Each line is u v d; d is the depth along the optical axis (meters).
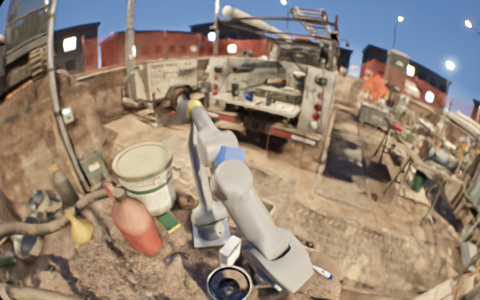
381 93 5.632
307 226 1.632
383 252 1.234
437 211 1.542
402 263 1.045
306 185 2.211
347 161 2.791
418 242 1.196
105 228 0.540
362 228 1.555
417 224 1.448
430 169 1.150
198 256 0.540
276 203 1.912
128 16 2.472
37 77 0.905
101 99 3.768
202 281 0.457
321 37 2.740
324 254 0.557
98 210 0.619
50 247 0.294
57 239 0.340
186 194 0.775
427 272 0.800
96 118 1.781
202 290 0.429
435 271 0.745
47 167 1.182
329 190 2.126
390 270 1.026
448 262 0.722
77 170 1.455
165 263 0.476
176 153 2.659
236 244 0.452
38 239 0.257
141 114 4.194
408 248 1.180
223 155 0.320
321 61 1.915
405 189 1.614
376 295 0.848
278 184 2.200
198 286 0.439
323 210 1.823
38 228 0.248
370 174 2.479
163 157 0.647
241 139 3.224
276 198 1.981
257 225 0.276
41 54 0.806
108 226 0.562
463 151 1.474
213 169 0.331
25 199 0.827
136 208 0.457
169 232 0.602
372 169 2.614
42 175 1.109
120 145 2.644
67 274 0.245
